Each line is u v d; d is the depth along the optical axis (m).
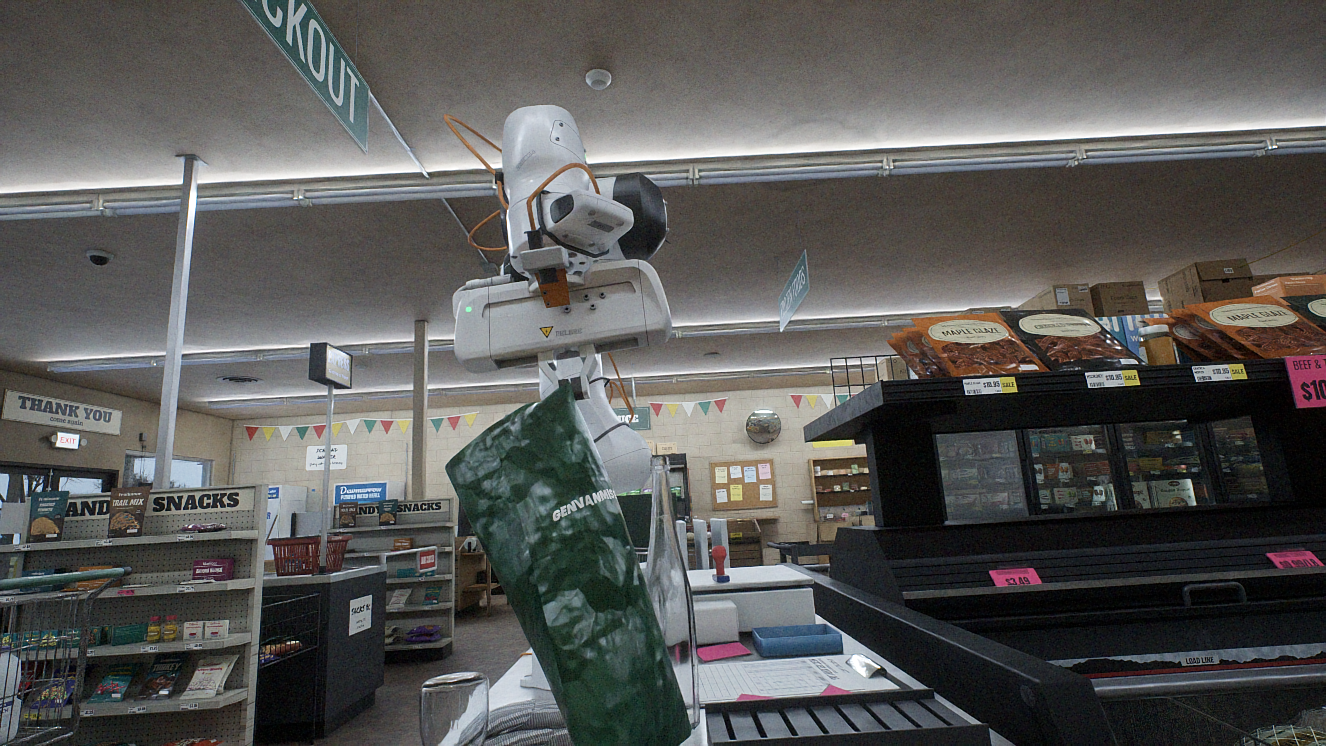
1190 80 3.515
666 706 0.534
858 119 3.689
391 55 2.971
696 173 4.021
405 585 5.924
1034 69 3.344
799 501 11.546
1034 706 0.748
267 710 3.609
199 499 3.169
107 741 2.864
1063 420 1.913
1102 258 6.177
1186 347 1.585
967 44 3.128
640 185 0.728
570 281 0.608
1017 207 4.957
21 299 5.581
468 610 8.487
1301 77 3.547
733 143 3.855
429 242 4.947
